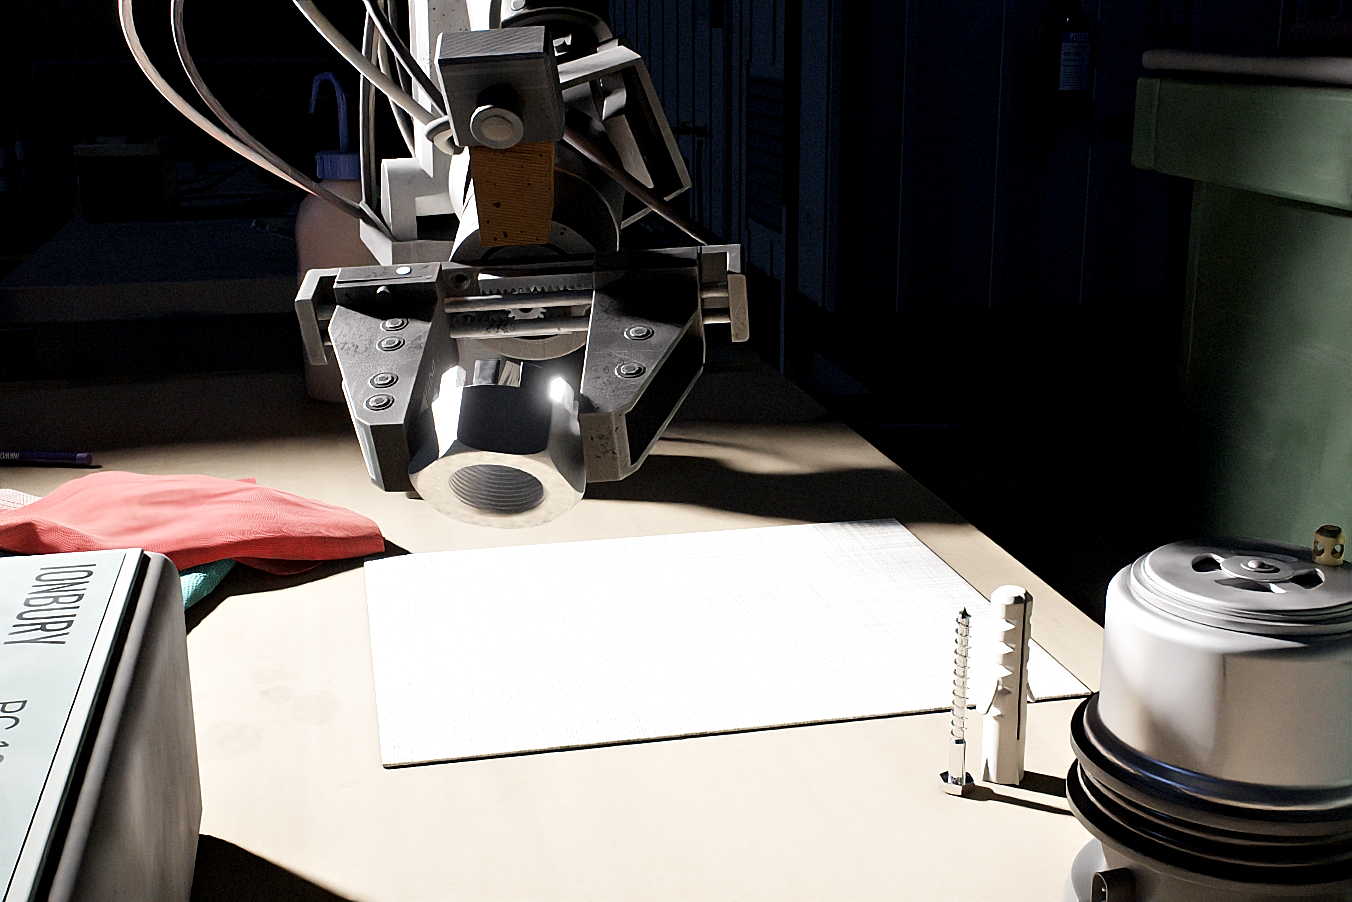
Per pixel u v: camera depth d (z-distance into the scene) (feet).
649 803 1.788
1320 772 1.297
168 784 1.430
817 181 16.288
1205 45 15.991
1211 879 1.310
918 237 15.870
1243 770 1.301
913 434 12.852
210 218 6.719
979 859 1.669
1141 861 1.345
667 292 1.678
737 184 19.490
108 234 6.258
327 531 2.559
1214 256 3.279
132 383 3.786
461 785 1.831
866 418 13.316
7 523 2.417
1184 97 3.169
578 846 1.697
